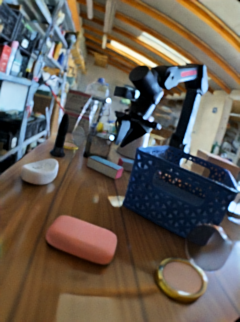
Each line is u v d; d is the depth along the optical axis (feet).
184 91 17.565
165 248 0.839
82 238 0.648
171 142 2.429
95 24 12.284
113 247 0.666
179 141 2.352
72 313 0.401
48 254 0.606
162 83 1.590
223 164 1.696
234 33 5.603
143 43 11.790
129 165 1.879
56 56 6.375
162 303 0.504
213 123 12.835
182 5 5.865
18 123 5.497
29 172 0.997
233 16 4.875
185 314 0.461
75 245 0.623
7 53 2.904
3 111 5.857
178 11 6.415
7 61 3.051
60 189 1.121
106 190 1.312
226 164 1.690
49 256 0.599
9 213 0.737
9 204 0.798
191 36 7.734
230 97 11.512
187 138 2.340
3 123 5.365
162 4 6.467
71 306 0.424
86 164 1.666
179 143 2.344
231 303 0.517
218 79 10.738
